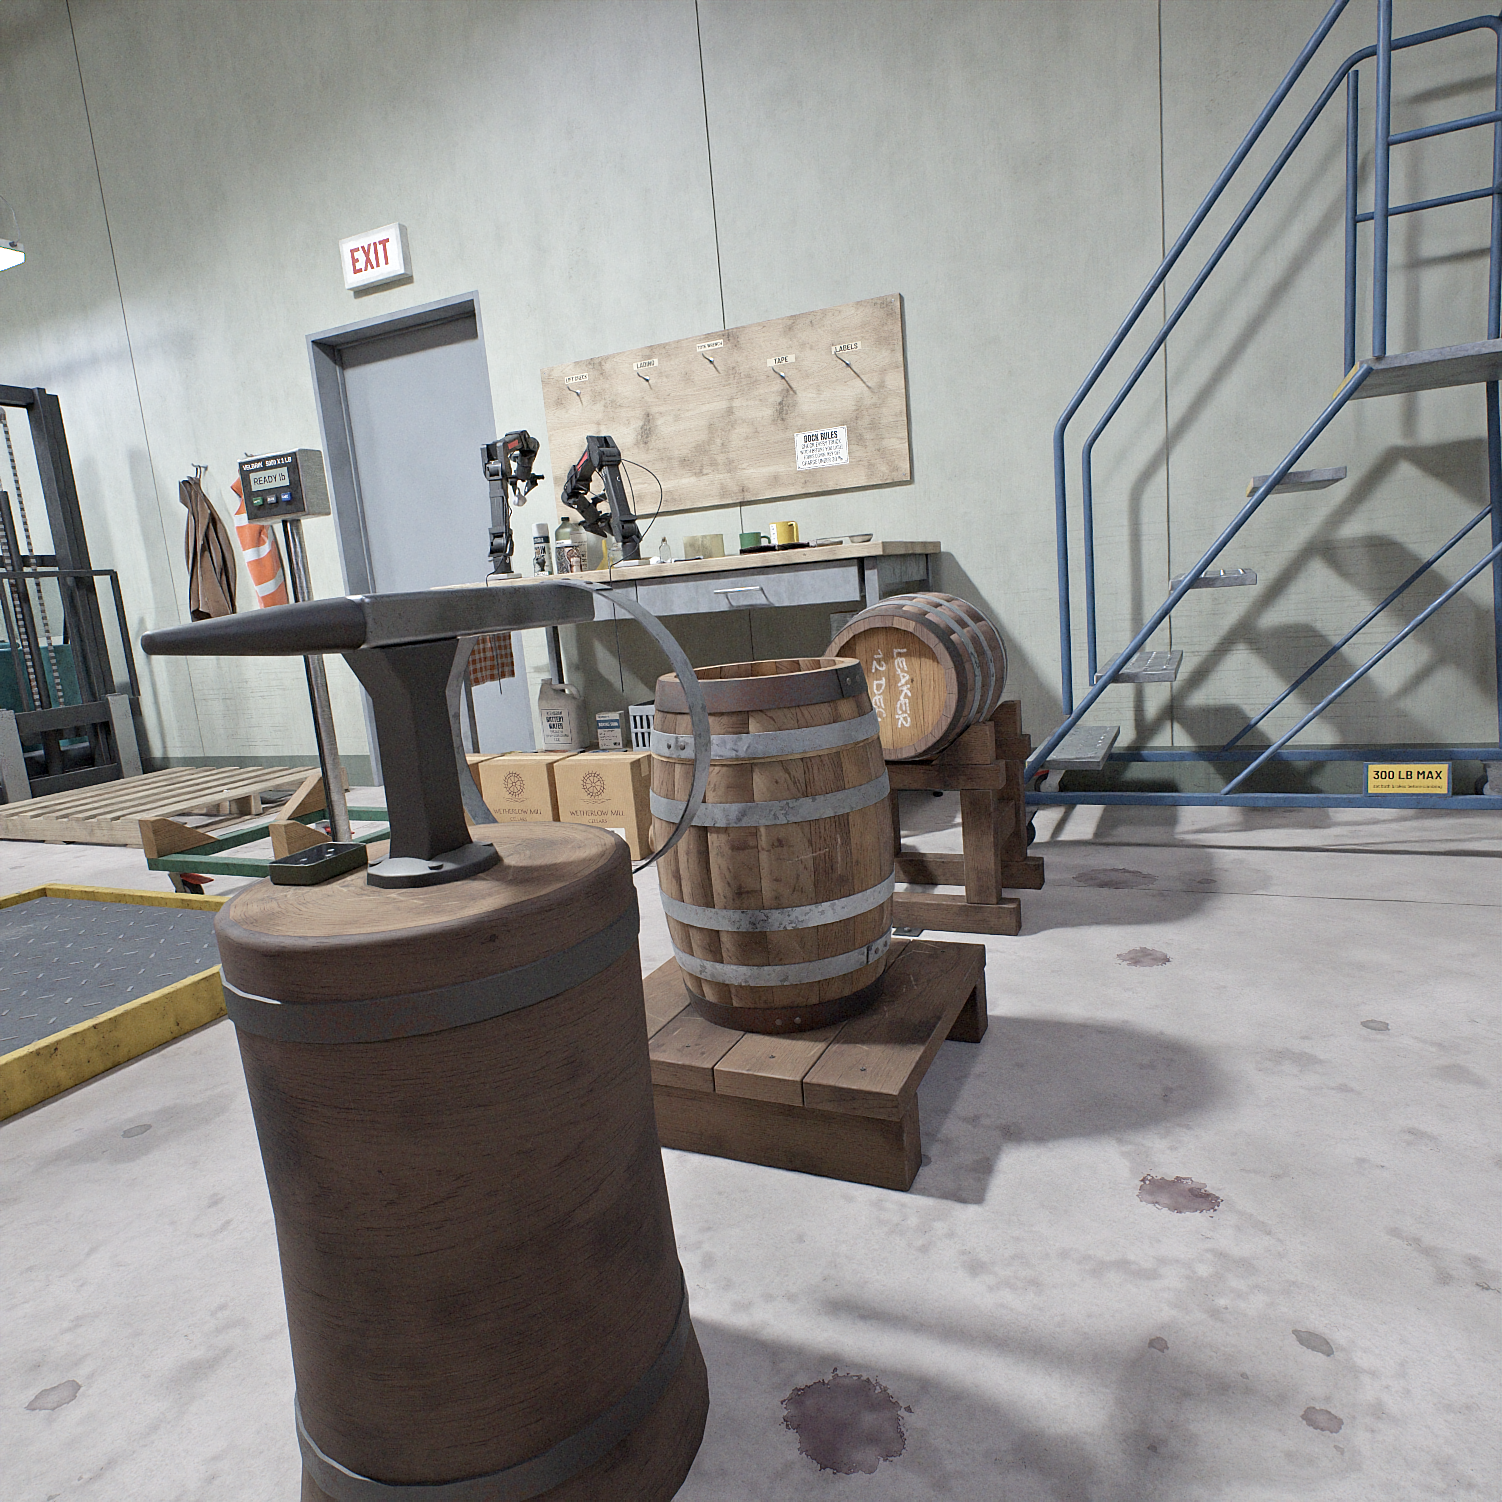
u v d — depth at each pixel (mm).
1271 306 2968
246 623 722
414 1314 785
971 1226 1244
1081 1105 1495
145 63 4631
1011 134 3173
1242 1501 857
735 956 1456
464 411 4439
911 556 3282
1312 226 2889
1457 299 2782
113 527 5335
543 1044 797
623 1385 872
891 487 3545
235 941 767
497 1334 801
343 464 4691
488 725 4717
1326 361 2936
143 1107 1757
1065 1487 884
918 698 2137
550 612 1030
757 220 3566
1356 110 2683
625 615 3304
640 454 3917
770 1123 1394
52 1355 1162
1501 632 2761
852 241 3442
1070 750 2890
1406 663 2994
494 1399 804
